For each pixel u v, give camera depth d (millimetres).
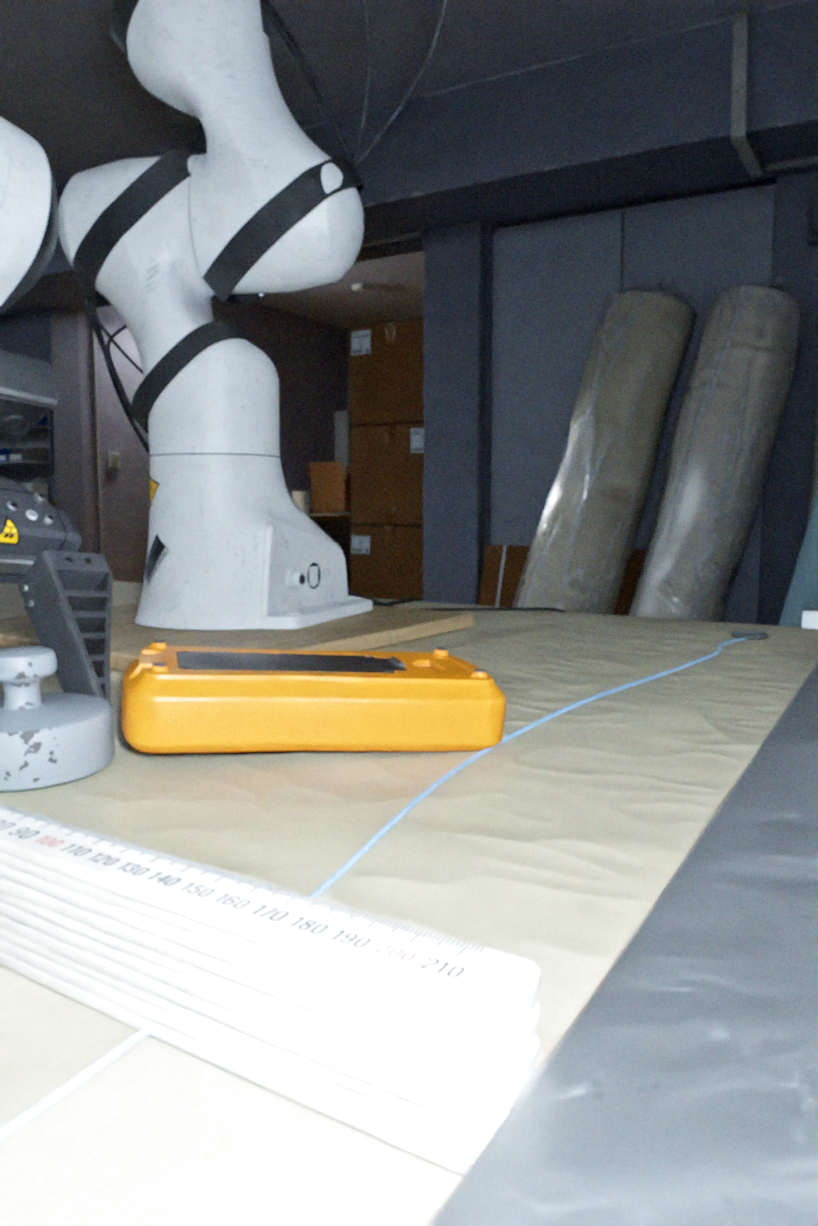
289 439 6448
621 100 2602
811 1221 112
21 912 208
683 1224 112
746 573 2967
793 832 249
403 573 3716
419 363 3588
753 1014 159
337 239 686
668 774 373
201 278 708
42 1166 149
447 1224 112
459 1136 148
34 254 455
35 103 2961
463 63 2713
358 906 251
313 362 6633
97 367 4923
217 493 701
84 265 703
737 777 368
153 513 724
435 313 3397
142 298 688
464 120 2869
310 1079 164
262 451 720
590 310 3146
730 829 251
